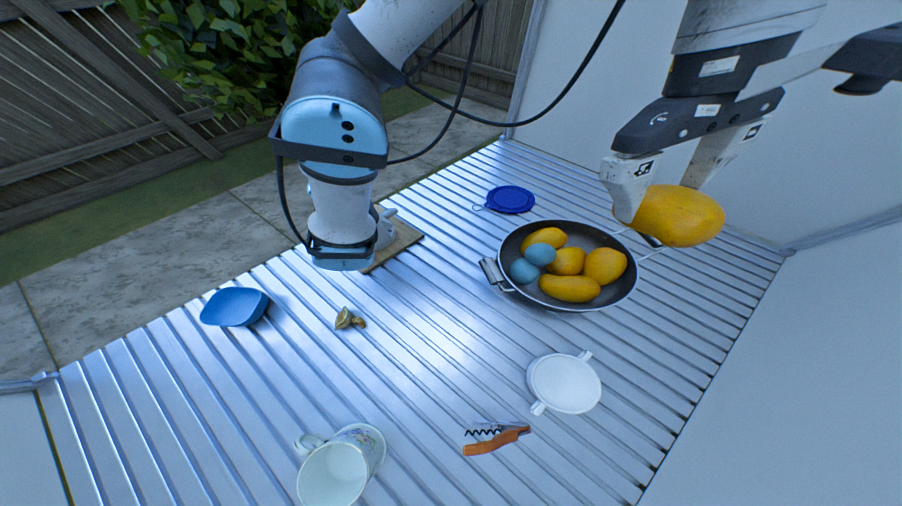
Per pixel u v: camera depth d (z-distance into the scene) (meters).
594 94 0.589
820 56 0.128
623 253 0.500
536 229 0.566
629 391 0.427
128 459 0.383
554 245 0.527
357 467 0.371
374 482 0.366
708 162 0.234
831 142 0.425
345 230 0.329
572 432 0.406
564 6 0.502
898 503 0.204
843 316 0.365
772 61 0.148
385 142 0.198
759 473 0.283
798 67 0.136
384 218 0.560
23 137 1.395
